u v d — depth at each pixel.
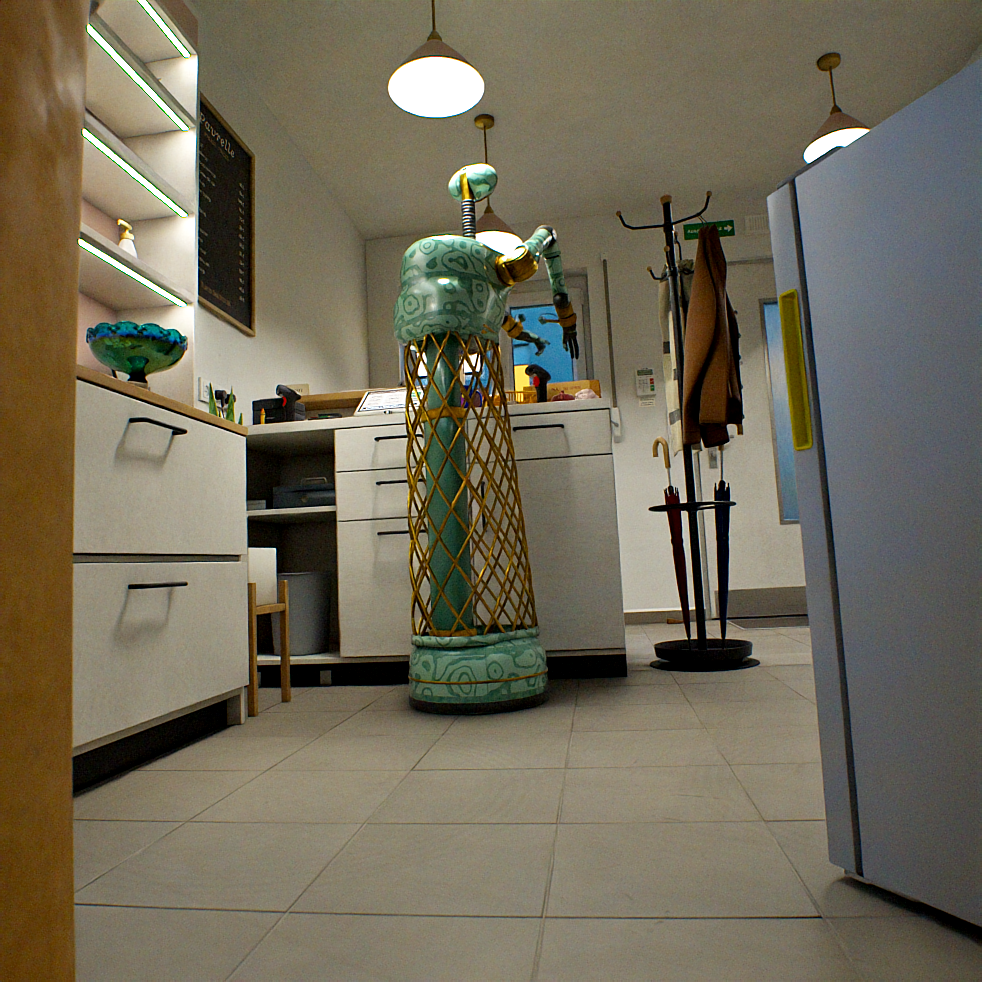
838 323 0.868
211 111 2.787
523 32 2.962
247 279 3.032
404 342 2.178
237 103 3.044
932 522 0.757
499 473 2.502
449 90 2.400
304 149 3.721
